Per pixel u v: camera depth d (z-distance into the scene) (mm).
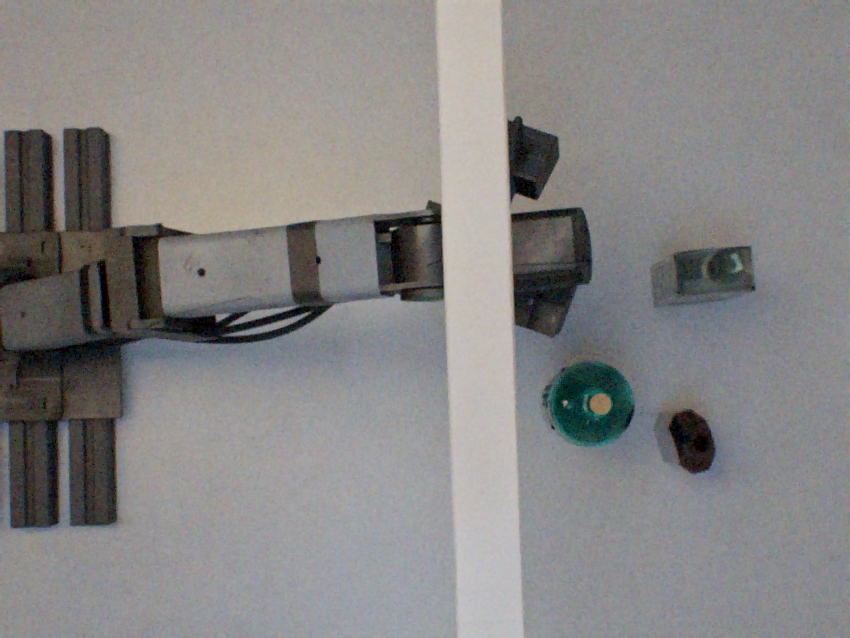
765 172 1638
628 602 1608
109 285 1178
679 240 1634
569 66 1646
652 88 1644
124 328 1172
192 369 1624
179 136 1641
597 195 1637
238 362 1625
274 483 1616
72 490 1576
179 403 1622
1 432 1620
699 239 1634
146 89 1644
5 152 1599
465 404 819
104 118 1642
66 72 1645
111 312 1176
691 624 1607
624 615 1608
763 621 1607
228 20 1649
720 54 1647
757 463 1618
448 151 828
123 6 1650
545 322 1308
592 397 1400
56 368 1568
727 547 1612
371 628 1607
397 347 1626
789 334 1627
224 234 1170
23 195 1603
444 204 826
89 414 1575
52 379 1567
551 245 1174
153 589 1609
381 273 1186
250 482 1616
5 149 1599
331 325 1627
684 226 1635
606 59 1646
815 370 1625
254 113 1642
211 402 1622
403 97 1643
